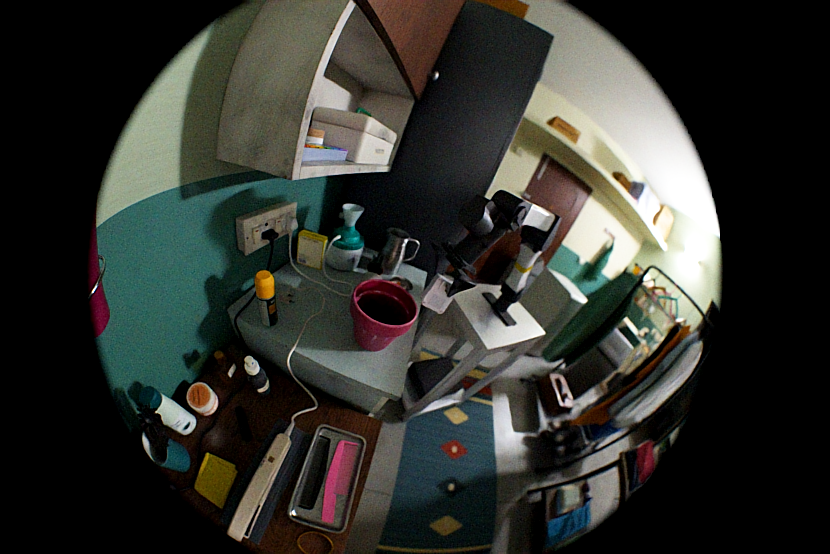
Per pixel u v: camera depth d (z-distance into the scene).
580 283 2.685
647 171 1.374
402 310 0.455
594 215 2.138
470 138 0.573
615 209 1.981
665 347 0.451
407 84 0.374
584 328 1.206
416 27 0.208
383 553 0.359
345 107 0.468
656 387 0.407
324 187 0.613
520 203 0.348
